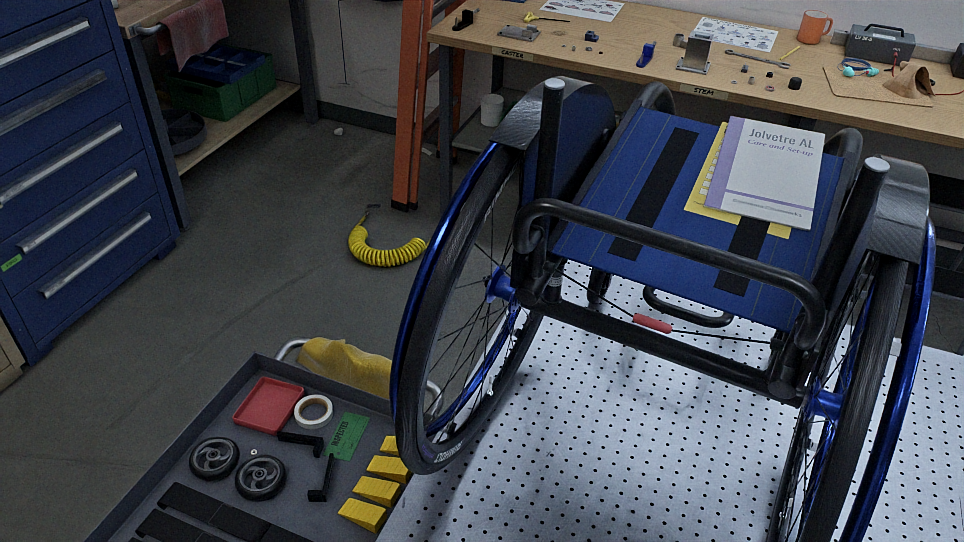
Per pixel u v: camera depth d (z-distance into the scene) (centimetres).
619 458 120.1
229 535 137.1
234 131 321.3
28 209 221.7
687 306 149.4
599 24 262.2
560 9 272.5
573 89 89.2
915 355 67.5
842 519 112.3
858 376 65.3
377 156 351.6
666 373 134.9
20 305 228.3
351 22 337.9
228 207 315.7
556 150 79.6
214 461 147.2
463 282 281.5
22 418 225.6
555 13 269.3
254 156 348.6
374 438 155.3
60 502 203.5
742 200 99.1
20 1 201.1
